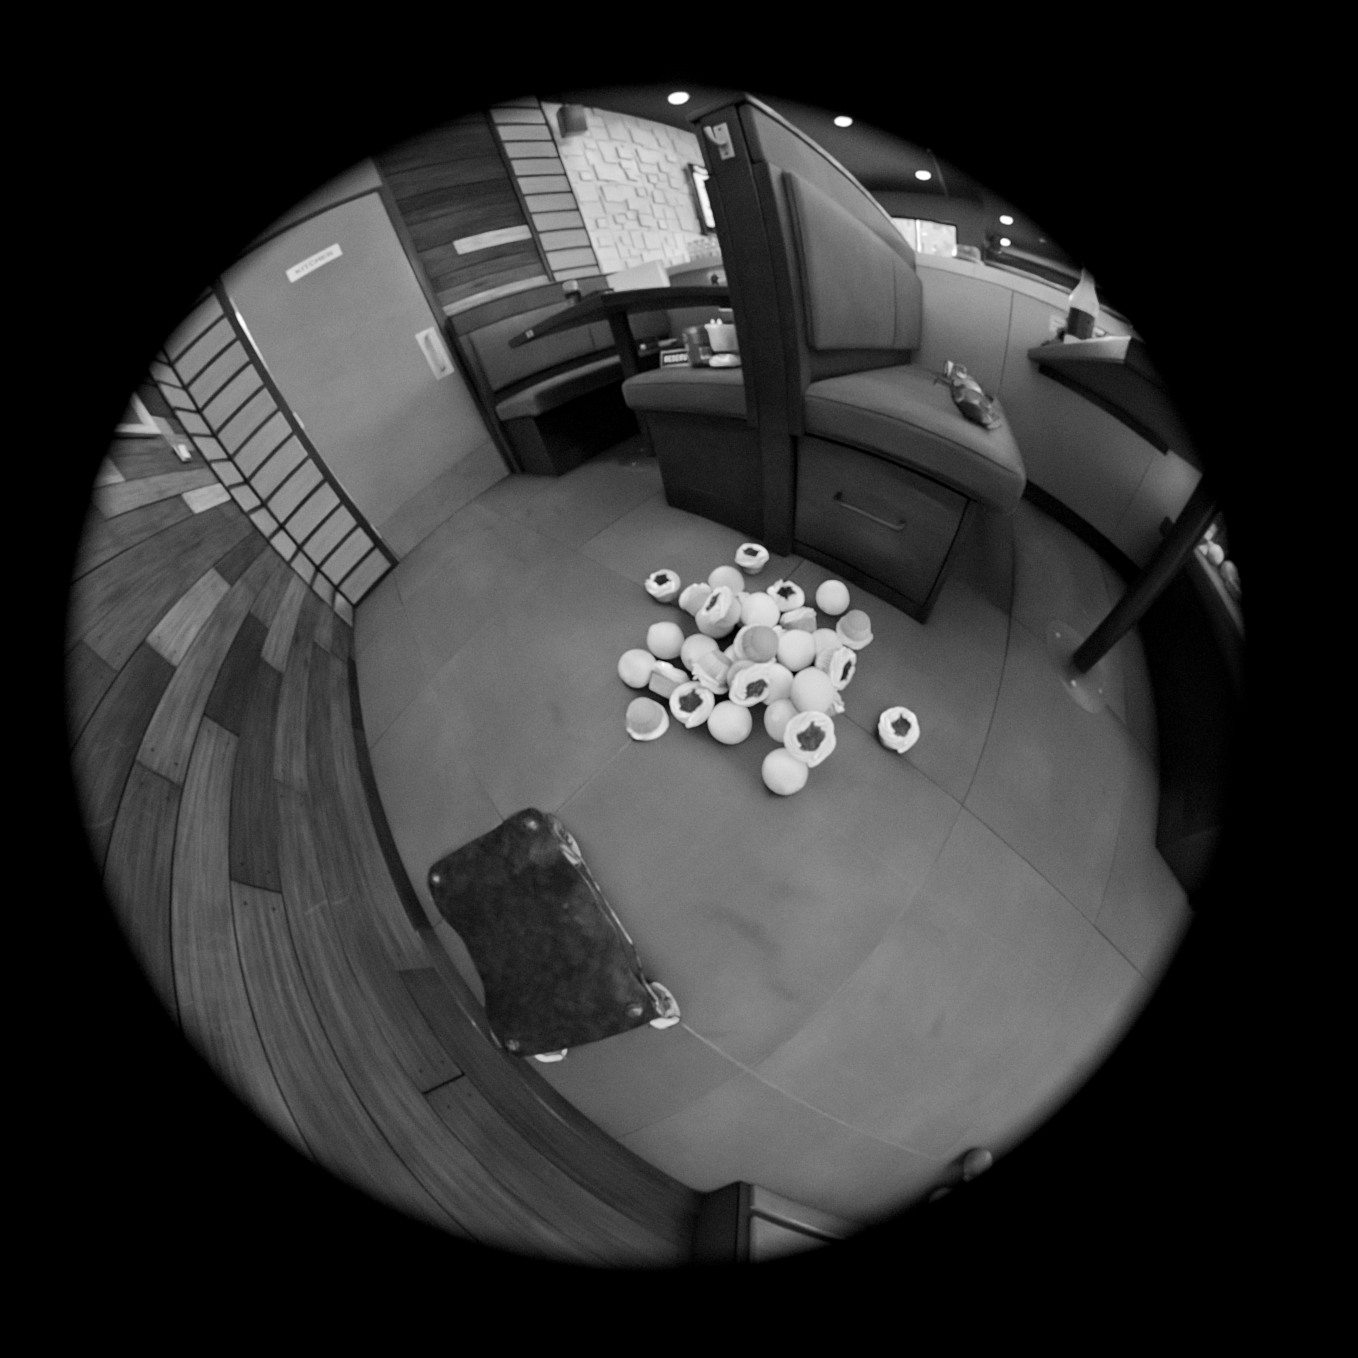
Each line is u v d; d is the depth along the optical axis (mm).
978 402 254
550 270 847
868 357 544
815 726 471
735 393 537
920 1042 202
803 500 664
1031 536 672
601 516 1104
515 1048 264
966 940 284
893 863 417
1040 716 423
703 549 893
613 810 585
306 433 673
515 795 638
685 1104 245
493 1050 299
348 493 1028
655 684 639
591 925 412
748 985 373
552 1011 308
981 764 440
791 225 150
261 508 652
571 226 635
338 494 984
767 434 563
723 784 569
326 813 459
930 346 625
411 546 1468
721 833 525
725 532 916
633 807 581
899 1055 202
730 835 520
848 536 641
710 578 755
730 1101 236
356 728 807
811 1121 165
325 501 941
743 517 851
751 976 382
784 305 292
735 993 370
